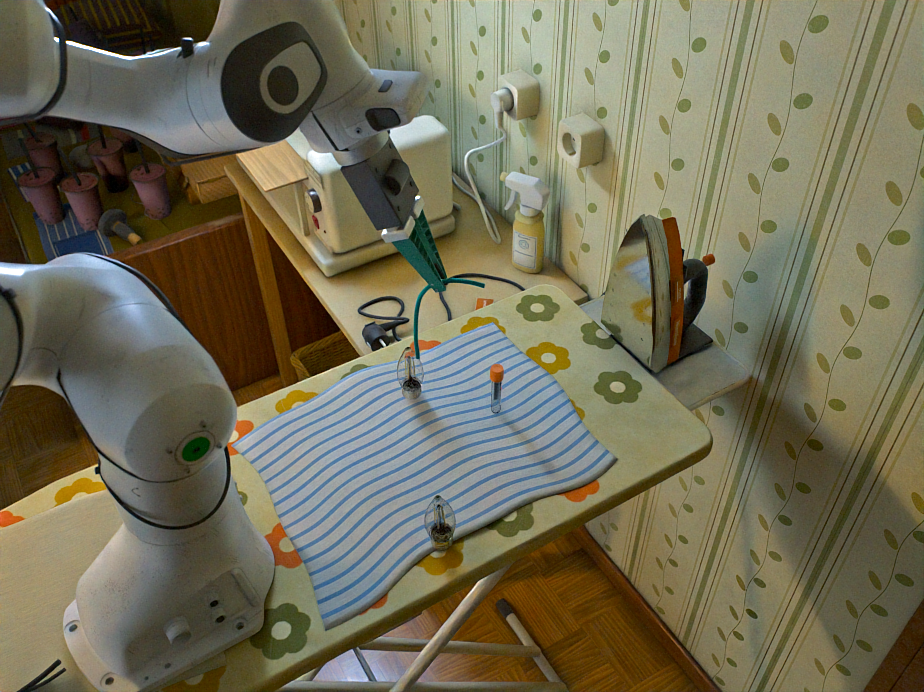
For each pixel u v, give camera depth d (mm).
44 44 588
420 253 951
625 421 1122
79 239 2166
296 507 1031
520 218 1554
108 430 652
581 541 1998
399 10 1838
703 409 1407
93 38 2634
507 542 992
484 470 1067
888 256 984
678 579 1688
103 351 670
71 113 722
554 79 1432
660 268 1096
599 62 1312
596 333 1243
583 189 1477
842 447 1161
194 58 739
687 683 1773
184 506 798
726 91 1107
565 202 1542
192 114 746
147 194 2163
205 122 743
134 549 853
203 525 831
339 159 869
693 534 1577
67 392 690
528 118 1547
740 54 1065
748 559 1452
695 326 1253
